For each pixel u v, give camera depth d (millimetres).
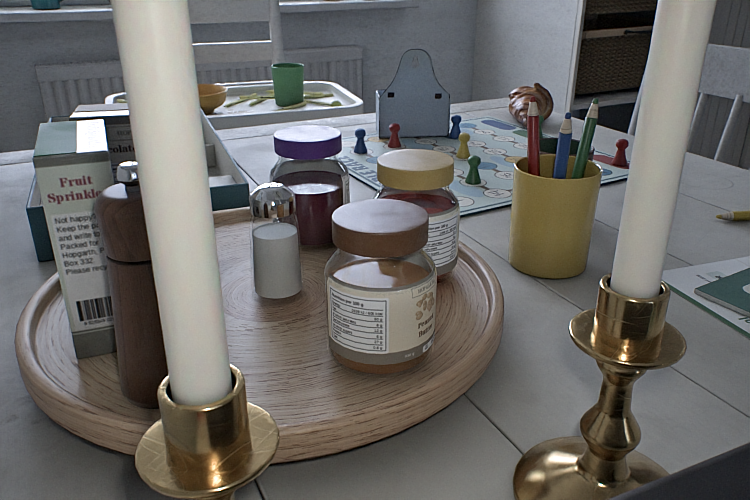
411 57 999
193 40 2277
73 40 2126
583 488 353
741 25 2539
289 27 2399
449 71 2744
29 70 2106
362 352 405
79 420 378
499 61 2619
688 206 777
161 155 200
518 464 387
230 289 525
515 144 1008
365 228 385
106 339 438
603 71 2391
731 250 666
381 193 545
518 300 573
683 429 422
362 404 393
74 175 392
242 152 986
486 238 695
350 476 385
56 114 2101
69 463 397
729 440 413
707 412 437
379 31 2550
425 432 419
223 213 652
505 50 2573
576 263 605
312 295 515
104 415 371
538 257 602
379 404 378
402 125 1040
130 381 385
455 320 480
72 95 2100
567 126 545
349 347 408
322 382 413
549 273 605
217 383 238
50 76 2055
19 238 699
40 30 2079
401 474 386
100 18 2069
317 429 362
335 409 389
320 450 367
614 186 842
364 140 1033
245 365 430
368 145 1007
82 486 380
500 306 480
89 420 373
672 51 264
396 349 403
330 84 1461
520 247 612
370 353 404
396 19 2562
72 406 379
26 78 2111
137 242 350
